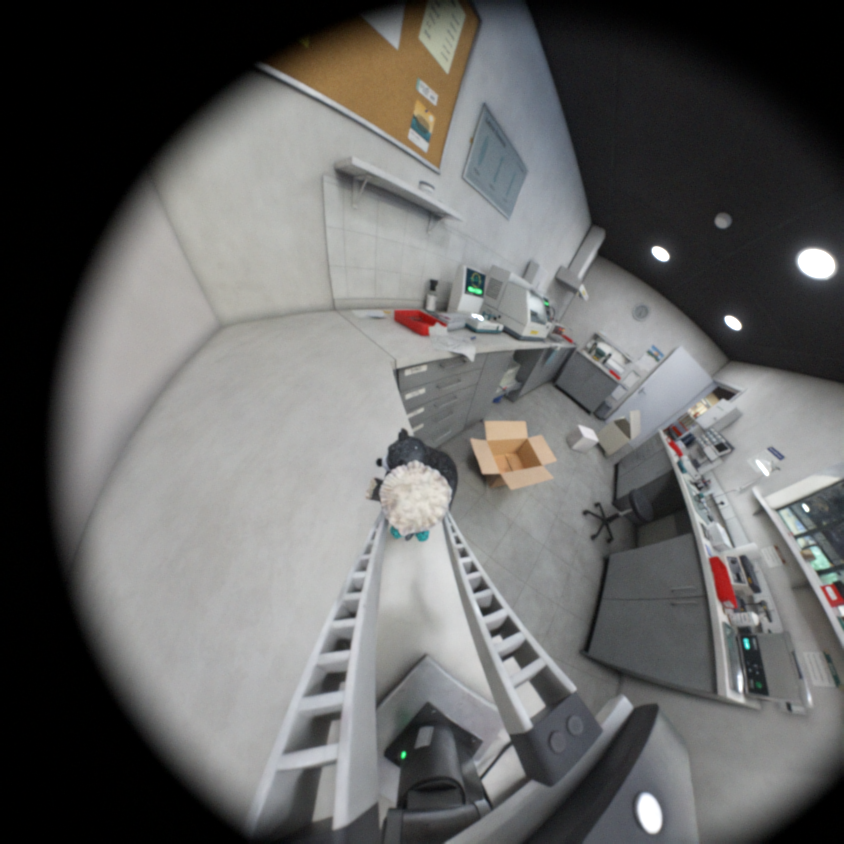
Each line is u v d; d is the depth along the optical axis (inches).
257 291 10.18
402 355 20.43
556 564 47.73
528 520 53.34
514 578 40.85
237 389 7.71
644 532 68.03
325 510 8.05
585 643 35.16
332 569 6.65
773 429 33.28
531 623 34.96
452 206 20.61
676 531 53.12
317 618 5.00
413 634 6.66
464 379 37.97
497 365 45.89
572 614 39.60
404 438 4.36
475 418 60.67
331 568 6.65
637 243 45.84
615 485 86.72
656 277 60.37
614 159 17.02
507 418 80.23
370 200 12.24
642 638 24.36
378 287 24.47
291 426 9.27
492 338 39.44
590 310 100.90
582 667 30.68
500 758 3.69
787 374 31.99
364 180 9.51
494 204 24.51
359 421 12.50
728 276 27.73
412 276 27.88
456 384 34.49
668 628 21.87
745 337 42.72
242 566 4.13
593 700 25.32
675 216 23.37
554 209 34.53
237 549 4.31
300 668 3.37
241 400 7.64
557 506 61.61
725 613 16.83
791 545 16.57
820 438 18.33
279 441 8.30
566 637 35.01
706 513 40.03
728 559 24.24
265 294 11.23
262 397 8.82
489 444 55.14
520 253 43.27
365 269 20.16
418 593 8.06
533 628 34.31
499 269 37.10
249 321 11.31
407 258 24.02
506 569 41.57
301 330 14.98
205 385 5.98
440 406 35.42
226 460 5.62
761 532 25.73
